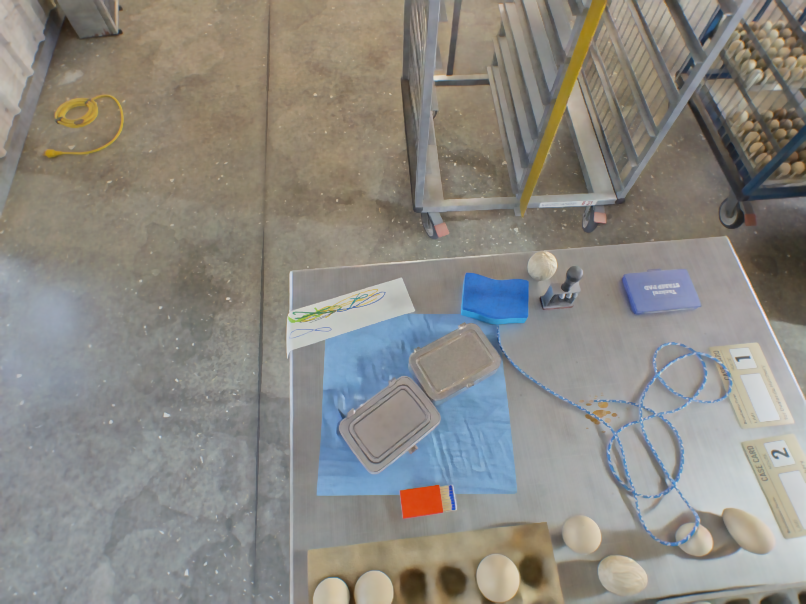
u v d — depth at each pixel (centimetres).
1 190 188.5
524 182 164.0
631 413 71.3
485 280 77.5
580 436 69.6
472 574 59.6
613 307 79.0
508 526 62.0
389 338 75.5
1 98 195.1
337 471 66.6
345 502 65.0
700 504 65.9
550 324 77.3
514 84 171.9
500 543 61.3
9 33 203.5
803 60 175.1
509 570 55.7
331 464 67.0
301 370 73.0
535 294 79.7
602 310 78.7
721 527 64.7
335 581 56.4
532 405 71.5
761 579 62.1
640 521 64.8
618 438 68.8
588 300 79.4
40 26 224.5
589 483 66.8
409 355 74.4
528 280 80.8
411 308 77.9
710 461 68.5
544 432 69.8
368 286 79.6
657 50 144.2
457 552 60.7
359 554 60.3
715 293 80.6
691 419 71.1
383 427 66.3
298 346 74.6
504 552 60.7
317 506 64.7
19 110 202.8
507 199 171.9
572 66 122.0
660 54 142.9
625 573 58.2
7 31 202.5
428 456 67.8
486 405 71.2
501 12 172.3
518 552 60.7
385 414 67.1
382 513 64.5
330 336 75.4
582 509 65.3
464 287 77.0
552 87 133.1
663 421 70.9
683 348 76.1
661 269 82.4
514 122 165.9
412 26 168.8
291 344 74.8
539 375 73.5
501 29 181.0
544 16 132.0
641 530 64.3
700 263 83.1
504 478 66.8
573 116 191.0
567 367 74.2
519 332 76.6
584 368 74.2
